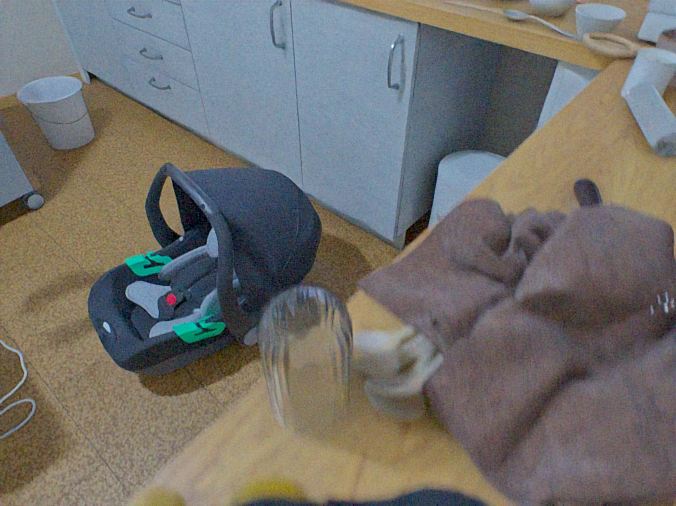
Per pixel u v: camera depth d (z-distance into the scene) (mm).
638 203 538
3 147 1715
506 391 339
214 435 342
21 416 1272
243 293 1363
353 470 323
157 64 2082
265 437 340
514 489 307
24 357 1407
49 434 1236
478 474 321
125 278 1382
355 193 1629
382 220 1609
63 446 1213
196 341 1262
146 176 2088
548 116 1029
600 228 408
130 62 2249
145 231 1820
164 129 2388
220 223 1106
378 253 1729
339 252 1733
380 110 1346
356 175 1573
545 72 1537
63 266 1684
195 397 1312
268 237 1229
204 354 1363
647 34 878
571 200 542
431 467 325
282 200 1284
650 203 538
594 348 379
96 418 1268
